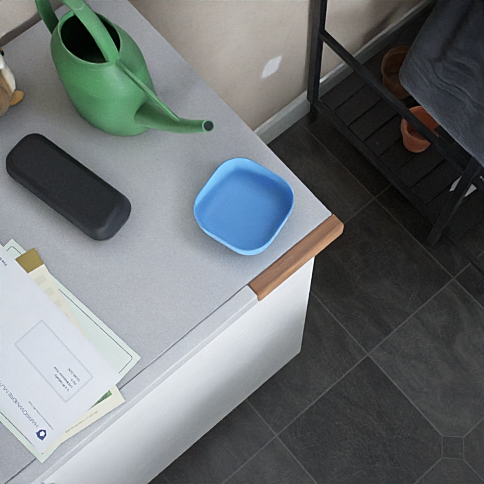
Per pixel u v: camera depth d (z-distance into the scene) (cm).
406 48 173.0
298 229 88.3
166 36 123.9
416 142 165.6
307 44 162.6
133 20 98.3
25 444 80.6
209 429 154.5
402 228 178.5
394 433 162.9
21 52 97.0
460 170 143.0
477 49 101.8
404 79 120.3
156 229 88.6
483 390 165.6
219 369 114.2
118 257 87.5
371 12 173.1
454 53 104.7
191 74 95.5
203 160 91.5
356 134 175.3
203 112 93.7
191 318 85.0
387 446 162.0
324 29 153.1
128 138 92.6
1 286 86.2
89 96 85.2
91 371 82.8
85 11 77.4
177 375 97.9
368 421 163.8
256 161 91.3
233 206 88.8
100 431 82.7
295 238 87.9
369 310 172.0
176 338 84.2
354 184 182.5
